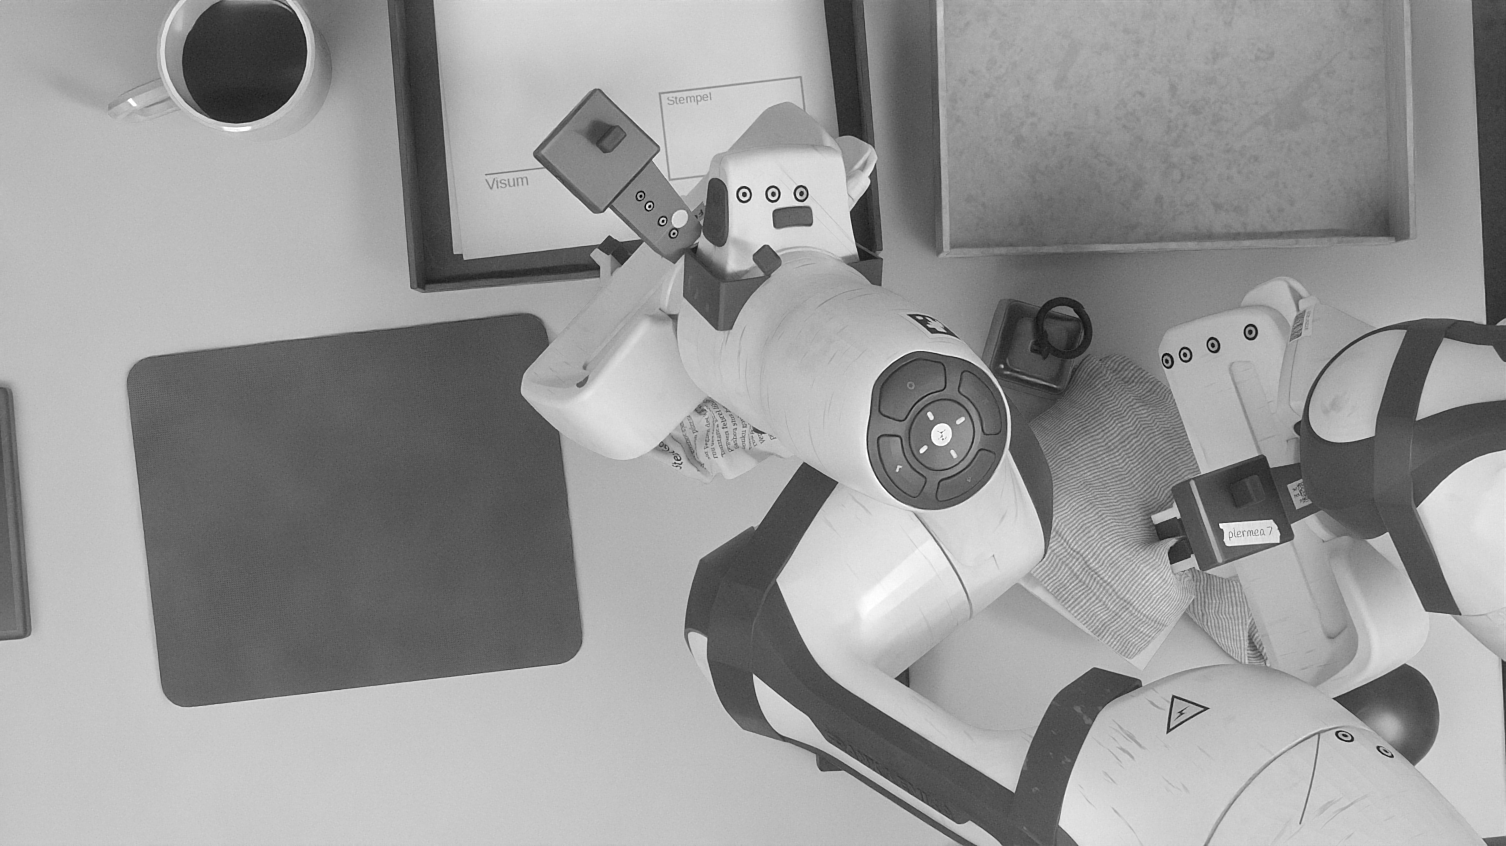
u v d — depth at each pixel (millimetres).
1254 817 1398
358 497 1860
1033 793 1461
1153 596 1751
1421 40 1864
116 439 1864
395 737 1864
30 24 1864
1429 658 1864
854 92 1860
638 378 1669
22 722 1864
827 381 1521
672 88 1859
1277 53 1860
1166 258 1864
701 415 1850
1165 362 1728
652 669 1864
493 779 1864
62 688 1864
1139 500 1783
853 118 1860
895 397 1503
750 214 1606
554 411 1686
